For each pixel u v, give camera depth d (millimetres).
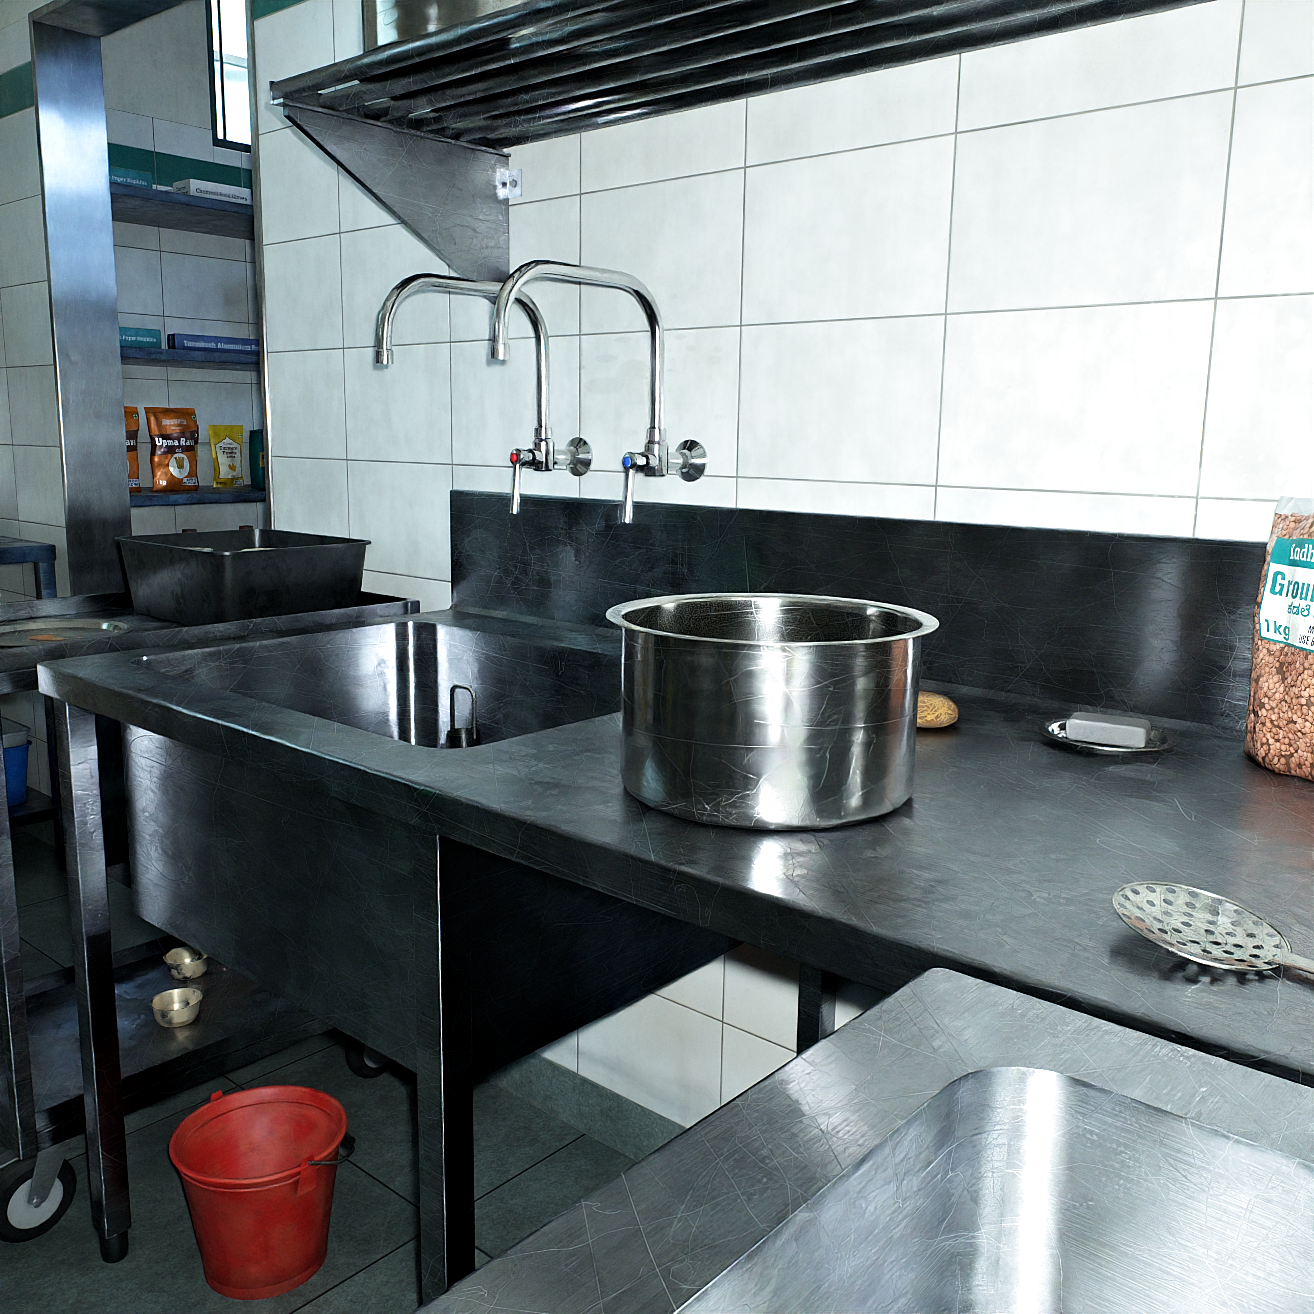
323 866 1285
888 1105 548
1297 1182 512
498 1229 1773
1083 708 1333
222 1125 1742
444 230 1773
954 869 847
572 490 1849
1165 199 1237
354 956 1268
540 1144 1985
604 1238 455
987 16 1222
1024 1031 618
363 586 2236
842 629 1111
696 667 909
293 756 1155
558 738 1190
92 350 2999
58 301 2924
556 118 1633
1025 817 964
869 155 1450
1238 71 1179
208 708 1295
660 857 862
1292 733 1075
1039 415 1353
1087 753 1162
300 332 2266
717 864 850
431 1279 1148
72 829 1567
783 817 912
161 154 3784
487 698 1816
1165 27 1217
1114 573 1295
